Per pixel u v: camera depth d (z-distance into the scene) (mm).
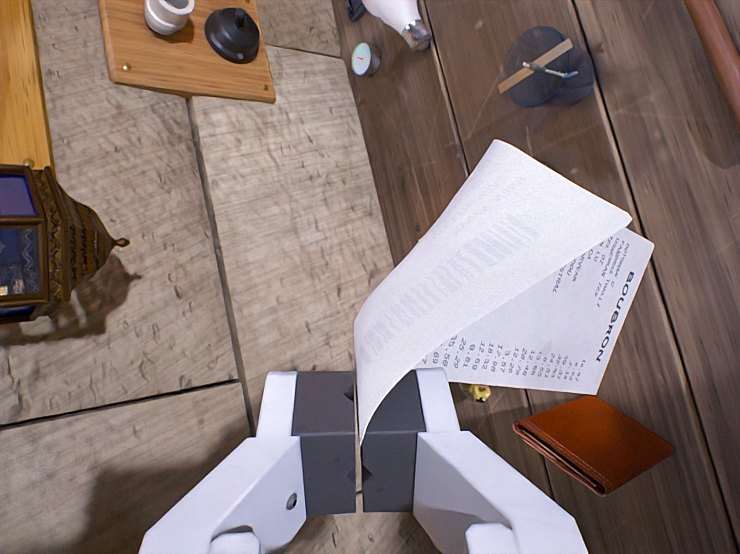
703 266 445
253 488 76
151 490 490
